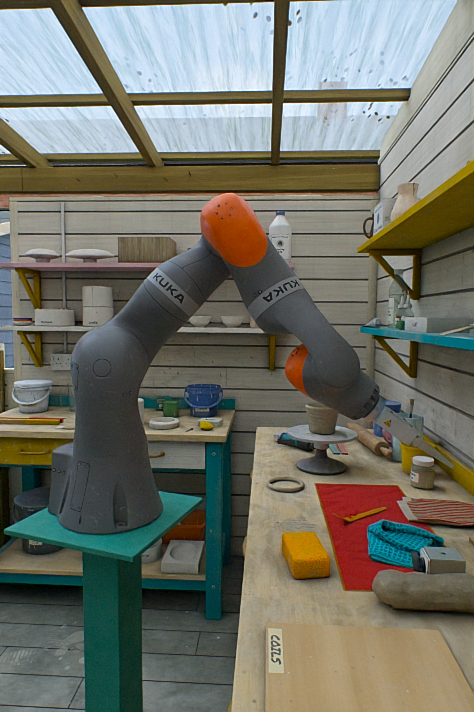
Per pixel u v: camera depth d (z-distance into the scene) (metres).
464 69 1.438
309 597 0.820
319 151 2.653
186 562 2.163
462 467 1.363
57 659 1.895
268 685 0.608
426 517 1.114
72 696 1.712
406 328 1.433
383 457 1.646
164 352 2.645
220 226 1.017
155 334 1.119
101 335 1.046
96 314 2.451
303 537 0.956
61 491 1.127
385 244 1.702
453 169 1.513
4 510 2.711
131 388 1.045
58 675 1.812
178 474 2.696
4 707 1.662
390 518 1.144
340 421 2.621
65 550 2.365
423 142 1.810
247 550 0.983
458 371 1.460
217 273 1.128
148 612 2.201
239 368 2.629
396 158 2.191
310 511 1.183
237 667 0.655
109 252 2.491
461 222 1.301
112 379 1.014
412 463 1.447
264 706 0.590
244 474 2.679
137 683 1.192
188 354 2.639
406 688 0.605
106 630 1.119
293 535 0.964
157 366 2.658
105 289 2.462
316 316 1.013
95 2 1.521
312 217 2.543
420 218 1.253
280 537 1.042
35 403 2.477
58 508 1.122
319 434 1.489
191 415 2.446
